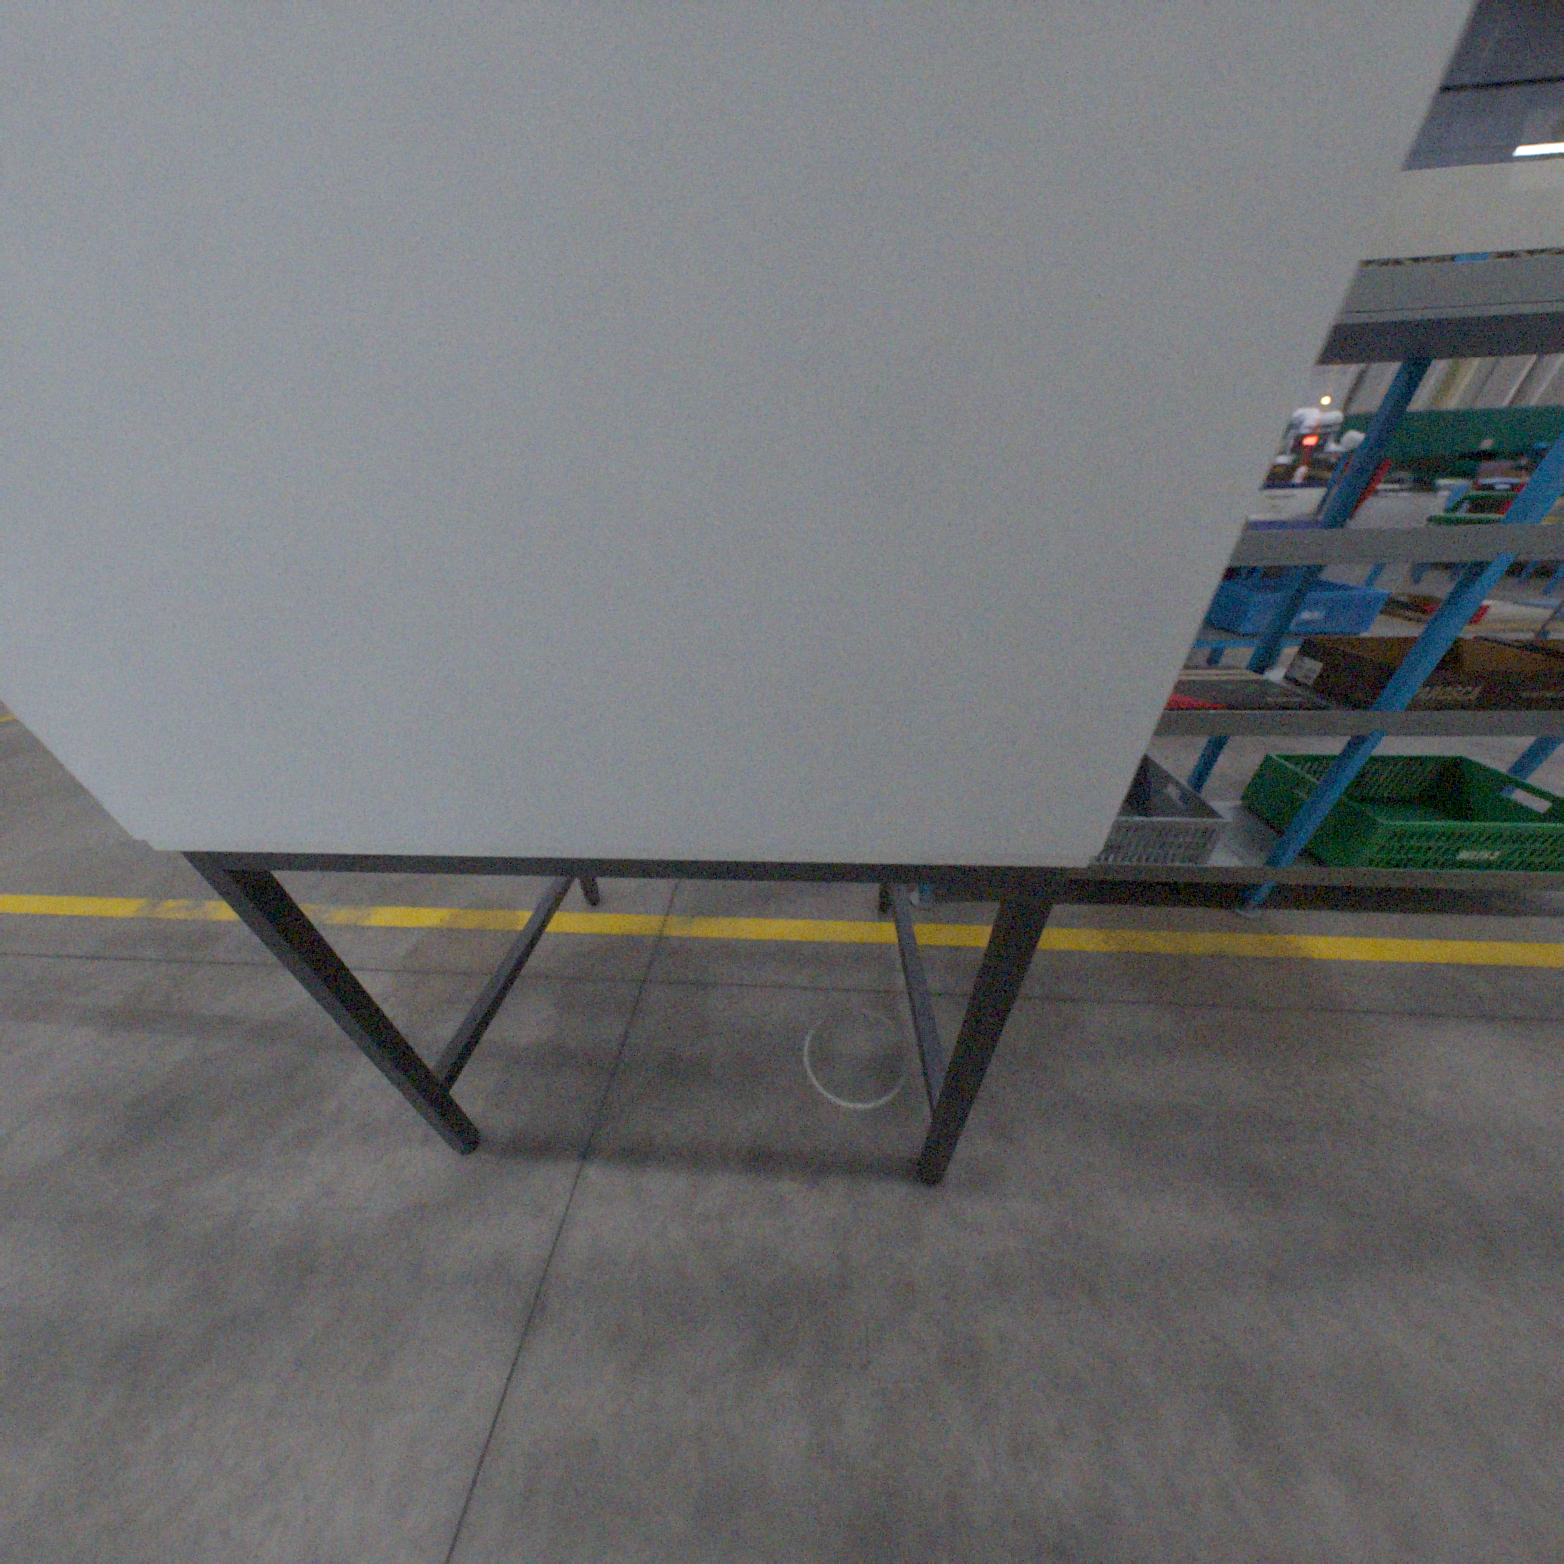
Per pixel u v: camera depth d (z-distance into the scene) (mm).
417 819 484
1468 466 6136
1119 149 228
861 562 332
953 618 348
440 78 229
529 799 462
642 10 215
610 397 291
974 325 264
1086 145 228
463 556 346
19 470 333
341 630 381
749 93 226
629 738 418
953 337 267
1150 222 240
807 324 268
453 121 236
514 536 336
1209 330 259
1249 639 2416
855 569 334
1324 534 933
